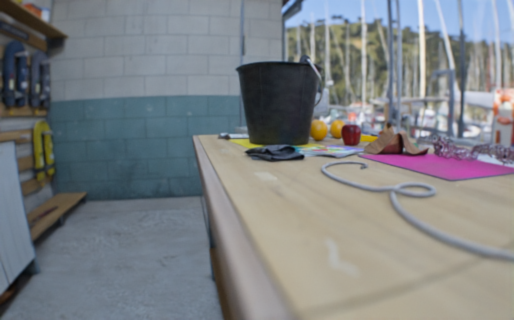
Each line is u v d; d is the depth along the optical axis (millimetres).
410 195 333
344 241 216
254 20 2869
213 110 2951
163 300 1257
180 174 2986
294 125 882
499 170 509
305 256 193
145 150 2835
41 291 1165
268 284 160
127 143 2769
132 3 2488
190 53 2766
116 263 1564
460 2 3272
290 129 882
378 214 276
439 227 234
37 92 2075
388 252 194
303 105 874
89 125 2620
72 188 2680
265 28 2919
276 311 135
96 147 2683
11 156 1135
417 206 298
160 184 2946
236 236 228
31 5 1604
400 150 732
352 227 244
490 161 656
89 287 1283
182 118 2879
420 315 122
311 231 238
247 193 355
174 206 2706
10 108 1719
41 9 1768
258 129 903
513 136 4989
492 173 475
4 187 1061
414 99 11153
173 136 2890
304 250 203
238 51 2895
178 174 2980
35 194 2174
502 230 214
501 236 202
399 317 123
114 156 2754
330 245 210
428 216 264
